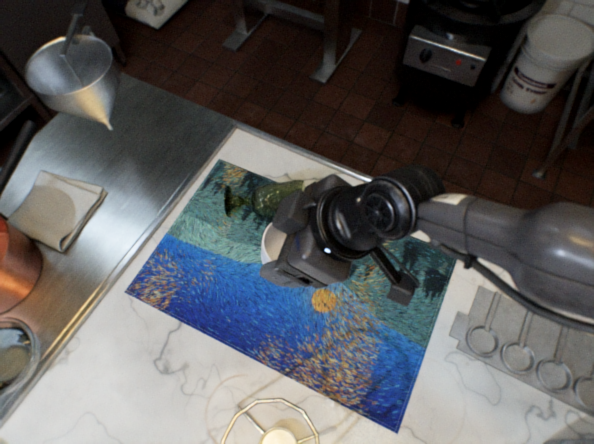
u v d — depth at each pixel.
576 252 0.204
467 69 1.642
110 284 0.763
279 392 0.676
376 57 2.311
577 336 0.701
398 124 2.080
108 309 0.750
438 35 1.641
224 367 0.697
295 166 0.888
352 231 0.330
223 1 2.583
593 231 0.203
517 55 1.941
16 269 0.708
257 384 0.683
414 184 0.284
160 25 2.393
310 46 2.368
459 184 1.903
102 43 0.749
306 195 0.373
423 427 0.646
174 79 2.273
